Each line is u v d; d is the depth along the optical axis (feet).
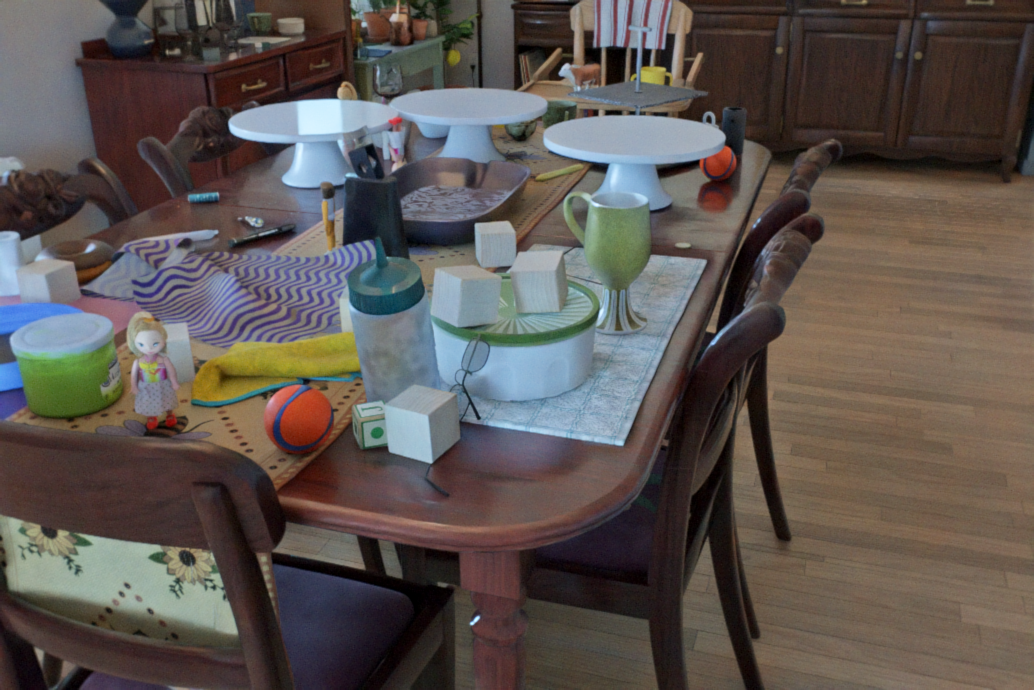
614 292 3.972
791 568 6.720
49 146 9.762
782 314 3.592
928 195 14.797
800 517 7.262
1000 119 14.965
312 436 3.067
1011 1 14.328
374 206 4.583
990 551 6.880
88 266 4.515
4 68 9.132
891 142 15.545
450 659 4.321
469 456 3.157
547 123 7.144
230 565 2.744
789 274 3.897
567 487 2.991
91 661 3.144
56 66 9.723
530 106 6.277
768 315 3.575
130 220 5.432
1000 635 6.110
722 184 6.029
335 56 11.741
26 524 3.248
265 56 10.218
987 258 12.285
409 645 3.947
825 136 15.806
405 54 14.522
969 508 7.357
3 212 4.923
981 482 7.676
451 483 3.015
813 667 5.866
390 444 3.169
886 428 8.448
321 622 3.925
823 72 15.454
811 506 7.390
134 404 3.479
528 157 6.641
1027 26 14.382
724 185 6.009
